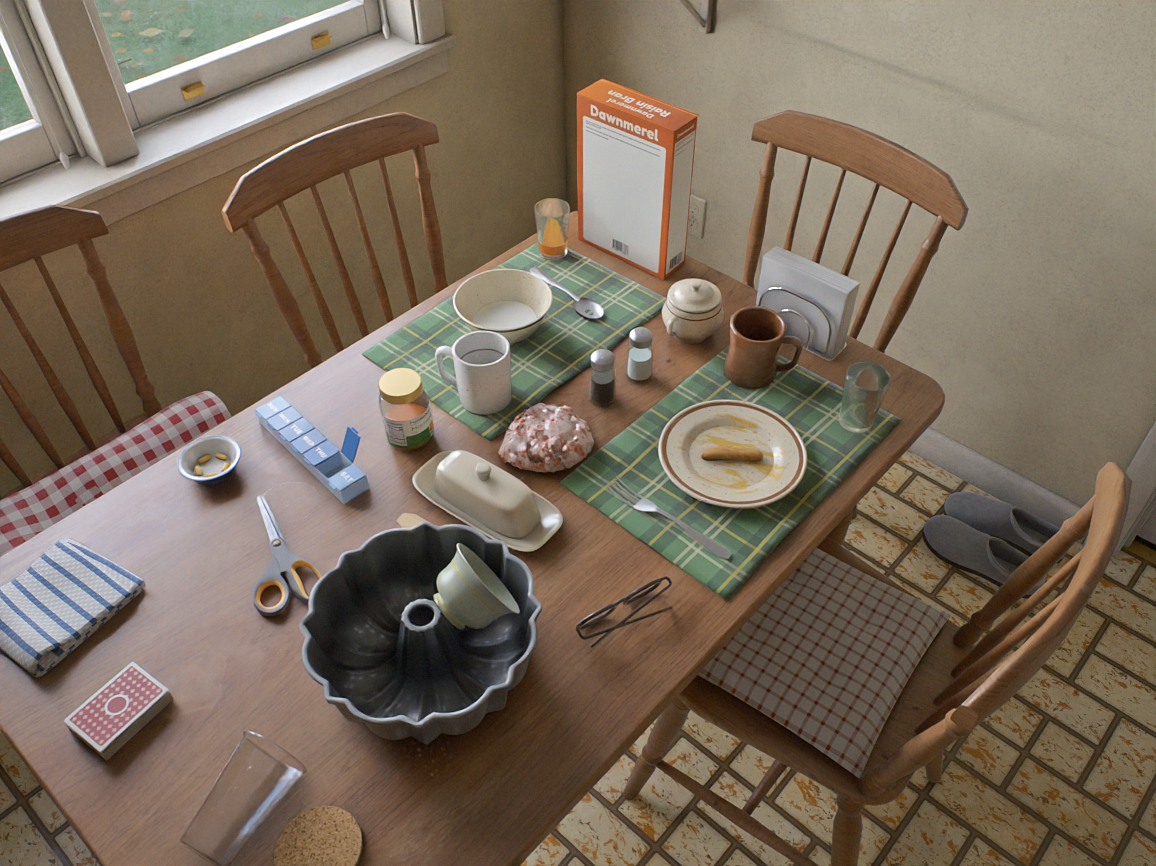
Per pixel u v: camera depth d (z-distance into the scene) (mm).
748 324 1464
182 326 2035
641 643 1159
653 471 1349
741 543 1260
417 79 2166
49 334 1824
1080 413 2043
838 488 1331
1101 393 1985
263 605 1197
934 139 1935
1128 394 1947
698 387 1465
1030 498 2235
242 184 1646
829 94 2041
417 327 1564
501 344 1411
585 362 1506
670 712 1558
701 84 2254
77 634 1148
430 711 1095
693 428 1387
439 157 2351
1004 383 2130
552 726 1085
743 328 1466
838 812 1443
